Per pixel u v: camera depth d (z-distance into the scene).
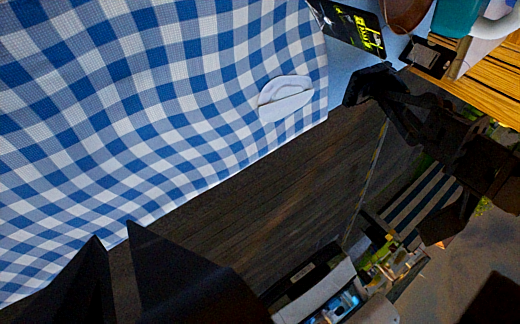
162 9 0.154
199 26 0.178
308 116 0.323
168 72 0.186
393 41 0.339
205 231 1.990
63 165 0.175
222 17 0.184
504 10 0.549
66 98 0.150
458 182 0.208
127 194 0.232
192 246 2.015
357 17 0.178
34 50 0.122
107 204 0.224
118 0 0.135
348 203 3.848
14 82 0.124
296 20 0.223
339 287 4.581
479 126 0.182
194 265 0.054
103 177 0.205
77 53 0.139
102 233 0.238
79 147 0.176
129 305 2.025
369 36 0.190
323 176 2.652
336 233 4.610
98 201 0.215
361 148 2.824
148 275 0.055
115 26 0.144
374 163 3.444
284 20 0.216
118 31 0.147
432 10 0.353
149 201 0.254
